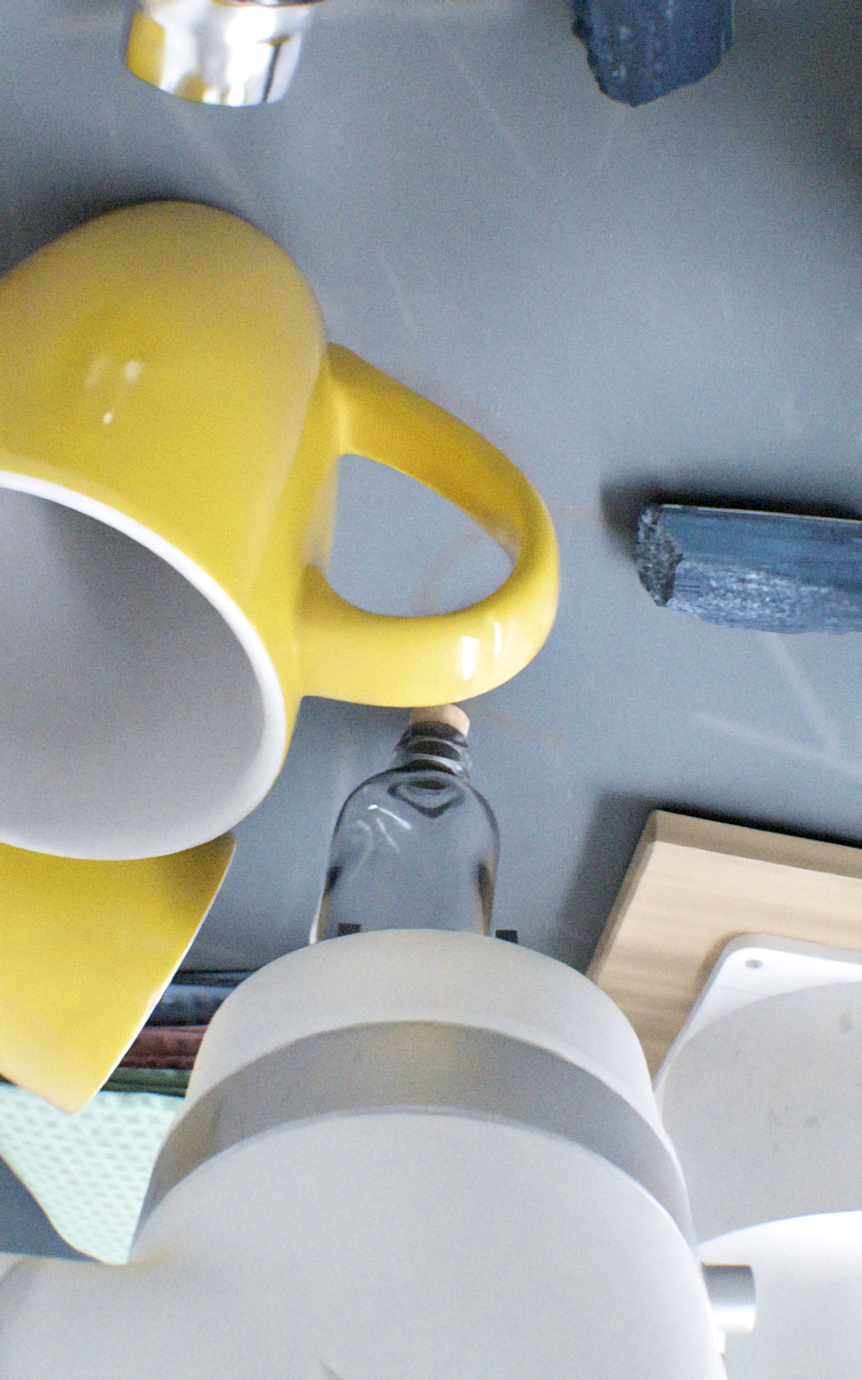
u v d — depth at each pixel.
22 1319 0.136
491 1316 0.139
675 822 0.388
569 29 0.253
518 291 0.294
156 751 0.275
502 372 0.308
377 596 0.358
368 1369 0.131
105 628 0.297
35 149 0.283
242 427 0.233
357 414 0.275
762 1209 0.371
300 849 0.433
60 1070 0.360
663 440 0.315
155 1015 0.488
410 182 0.280
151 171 0.284
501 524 0.255
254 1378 0.130
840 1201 0.361
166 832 0.259
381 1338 0.135
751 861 0.383
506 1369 0.132
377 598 0.359
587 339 0.300
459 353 0.306
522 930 0.447
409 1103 0.173
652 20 0.230
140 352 0.228
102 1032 0.354
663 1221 0.173
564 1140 0.173
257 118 0.274
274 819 0.425
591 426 0.315
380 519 0.341
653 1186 0.179
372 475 0.332
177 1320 0.138
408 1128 0.168
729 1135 0.395
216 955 0.480
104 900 0.356
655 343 0.298
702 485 0.322
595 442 0.318
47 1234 0.654
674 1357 0.143
